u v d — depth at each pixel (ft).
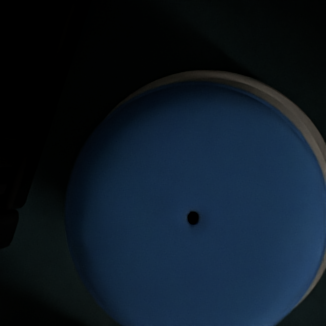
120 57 0.720
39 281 0.728
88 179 0.360
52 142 0.727
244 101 0.356
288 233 0.349
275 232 0.349
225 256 0.350
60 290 0.726
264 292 0.351
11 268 0.731
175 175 0.352
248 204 0.349
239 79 0.442
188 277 0.352
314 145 0.436
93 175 0.359
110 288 0.359
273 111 0.359
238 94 0.359
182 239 0.352
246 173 0.349
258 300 0.351
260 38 0.707
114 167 0.357
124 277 0.356
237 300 0.351
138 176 0.354
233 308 0.352
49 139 0.727
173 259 0.352
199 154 0.351
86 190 0.360
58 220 0.726
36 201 0.728
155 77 0.717
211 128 0.352
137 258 0.354
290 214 0.349
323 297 0.702
